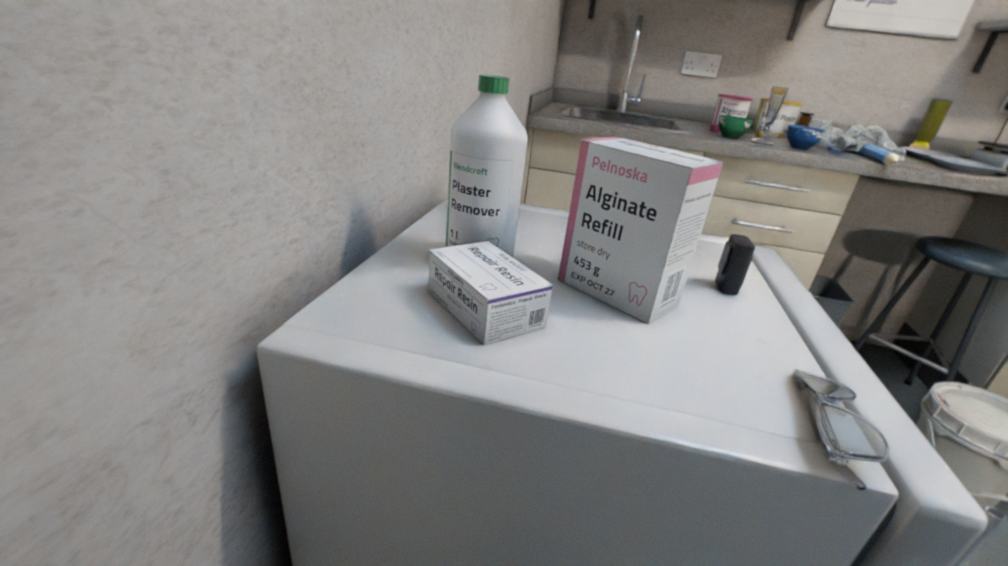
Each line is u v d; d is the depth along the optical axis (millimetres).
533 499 416
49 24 247
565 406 381
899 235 2091
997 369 1715
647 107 2079
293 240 485
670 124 1965
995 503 1456
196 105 342
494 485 419
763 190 1616
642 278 504
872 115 1923
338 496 474
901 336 1899
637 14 1949
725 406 402
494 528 444
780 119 1805
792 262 1697
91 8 264
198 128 348
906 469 365
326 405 422
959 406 1509
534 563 453
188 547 422
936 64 1810
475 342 448
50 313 274
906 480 357
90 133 276
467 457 411
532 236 719
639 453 369
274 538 560
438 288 504
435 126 813
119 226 304
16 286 255
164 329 352
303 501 491
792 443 370
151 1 296
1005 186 1429
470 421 392
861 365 493
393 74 627
